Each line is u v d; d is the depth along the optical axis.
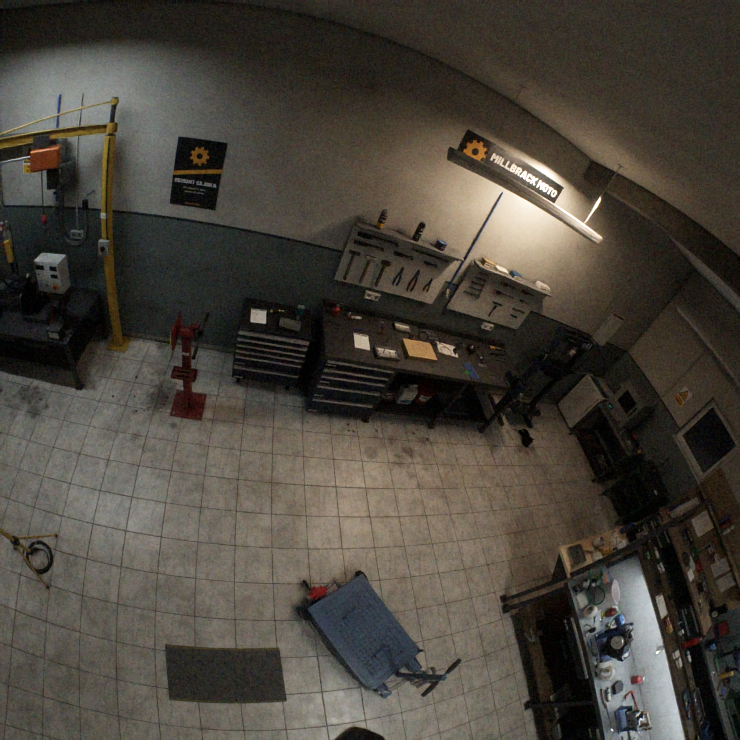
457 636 2.373
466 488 3.598
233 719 1.398
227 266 2.951
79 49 1.136
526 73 1.227
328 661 1.960
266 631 1.984
